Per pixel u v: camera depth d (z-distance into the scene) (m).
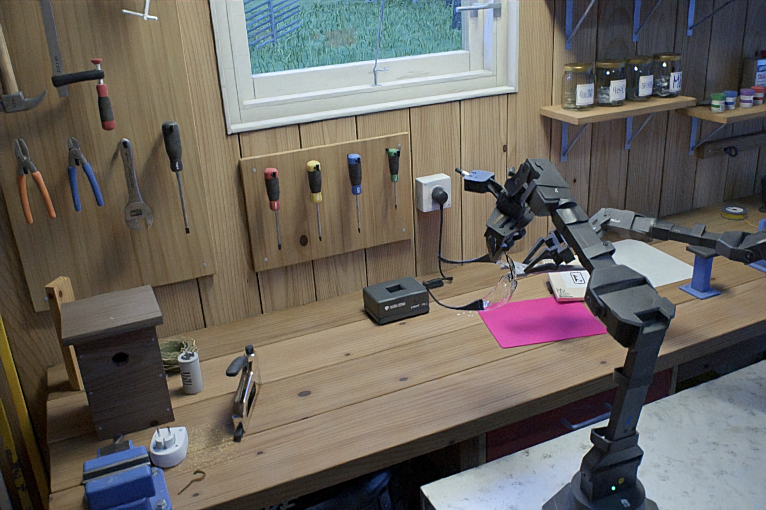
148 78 1.515
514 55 1.887
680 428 1.454
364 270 1.918
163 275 1.675
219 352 1.657
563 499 1.275
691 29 2.103
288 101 1.714
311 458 1.287
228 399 1.476
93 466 1.092
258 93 1.728
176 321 1.745
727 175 2.386
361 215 1.840
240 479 1.243
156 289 1.697
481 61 1.951
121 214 1.587
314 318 1.789
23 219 1.505
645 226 1.516
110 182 1.554
